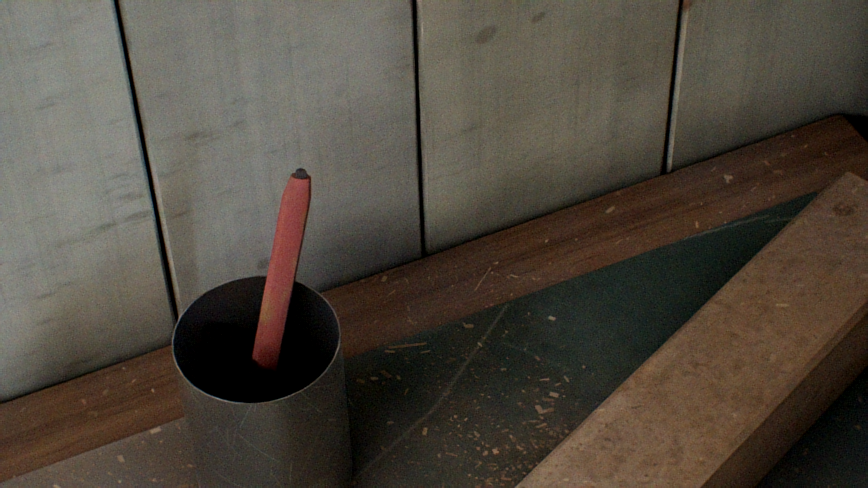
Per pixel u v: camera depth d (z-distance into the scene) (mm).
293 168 876
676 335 836
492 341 914
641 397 812
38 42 760
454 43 865
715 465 788
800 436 865
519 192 961
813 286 854
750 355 827
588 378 896
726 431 798
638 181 998
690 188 984
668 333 915
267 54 819
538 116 926
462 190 940
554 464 788
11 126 784
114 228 852
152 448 872
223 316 824
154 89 805
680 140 988
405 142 897
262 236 899
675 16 918
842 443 867
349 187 902
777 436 835
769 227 963
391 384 896
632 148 976
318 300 808
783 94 998
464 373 900
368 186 907
